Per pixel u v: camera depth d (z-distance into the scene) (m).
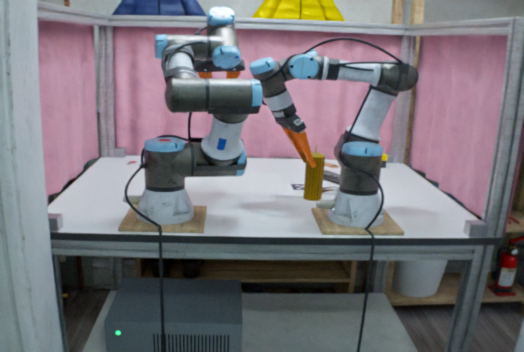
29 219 0.850
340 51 1.915
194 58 1.212
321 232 1.230
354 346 1.733
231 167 1.235
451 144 1.578
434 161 1.738
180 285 1.728
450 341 1.352
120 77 1.914
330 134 2.002
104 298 2.460
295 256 1.232
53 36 1.402
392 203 1.483
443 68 1.653
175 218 1.234
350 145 1.243
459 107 1.534
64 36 1.495
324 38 1.907
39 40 1.316
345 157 1.245
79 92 1.703
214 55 1.197
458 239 1.224
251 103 1.058
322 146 2.024
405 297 2.317
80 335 2.128
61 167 1.530
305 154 1.428
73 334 2.132
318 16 2.188
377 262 2.087
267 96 1.350
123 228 1.201
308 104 1.963
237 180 1.682
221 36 1.214
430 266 2.250
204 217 1.289
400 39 1.908
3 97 0.744
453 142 1.570
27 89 0.824
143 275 2.212
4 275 0.823
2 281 0.827
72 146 1.622
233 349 1.521
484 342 2.136
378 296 2.099
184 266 2.202
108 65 1.853
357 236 1.220
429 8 2.264
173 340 1.506
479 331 2.226
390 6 2.256
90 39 1.787
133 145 1.996
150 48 1.899
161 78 1.938
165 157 1.205
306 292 2.504
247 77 1.944
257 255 1.228
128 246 1.212
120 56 1.894
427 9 2.265
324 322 1.890
